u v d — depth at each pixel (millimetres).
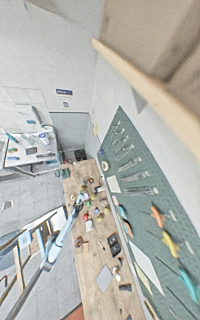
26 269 1134
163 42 115
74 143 1966
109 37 209
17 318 925
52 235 929
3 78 642
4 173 1111
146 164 409
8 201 1438
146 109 368
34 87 769
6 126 1022
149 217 446
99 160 1150
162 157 343
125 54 180
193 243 263
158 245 413
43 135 1154
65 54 635
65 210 1639
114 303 708
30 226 1262
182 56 136
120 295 743
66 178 1146
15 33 480
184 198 288
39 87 783
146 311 683
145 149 398
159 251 412
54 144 1316
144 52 143
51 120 1178
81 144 2113
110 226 1013
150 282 527
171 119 108
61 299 1089
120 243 953
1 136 1114
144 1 120
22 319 931
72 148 2154
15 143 1145
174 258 337
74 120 1328
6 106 825
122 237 922
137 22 138
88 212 1024
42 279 1131
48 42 554
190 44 122
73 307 1083
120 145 600
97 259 830
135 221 584
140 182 472
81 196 855
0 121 940
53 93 874
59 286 1143
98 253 856
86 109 1205
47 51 591
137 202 527
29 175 1554
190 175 261
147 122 378
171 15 100
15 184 1594
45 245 813
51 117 1140
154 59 132
